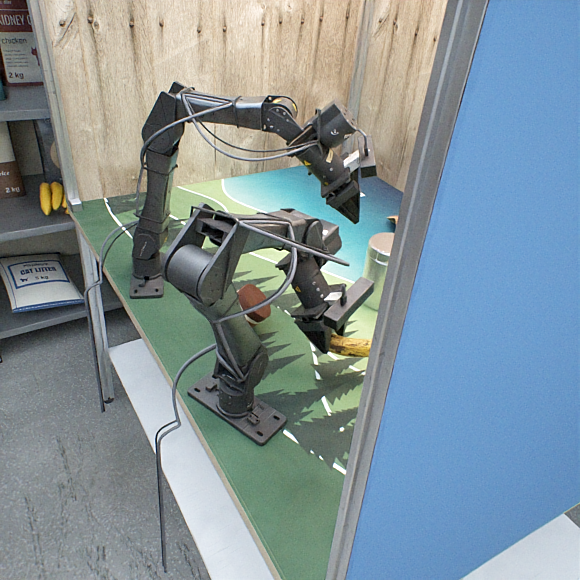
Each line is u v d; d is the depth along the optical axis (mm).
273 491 914
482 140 350
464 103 329
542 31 327
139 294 1302
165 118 1110
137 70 1562
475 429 586
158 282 1346
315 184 1899
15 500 1763
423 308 417
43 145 2125
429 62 1668
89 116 1560
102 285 2448
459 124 336
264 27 1685
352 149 2072
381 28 1806
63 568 1607
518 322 508
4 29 1877
